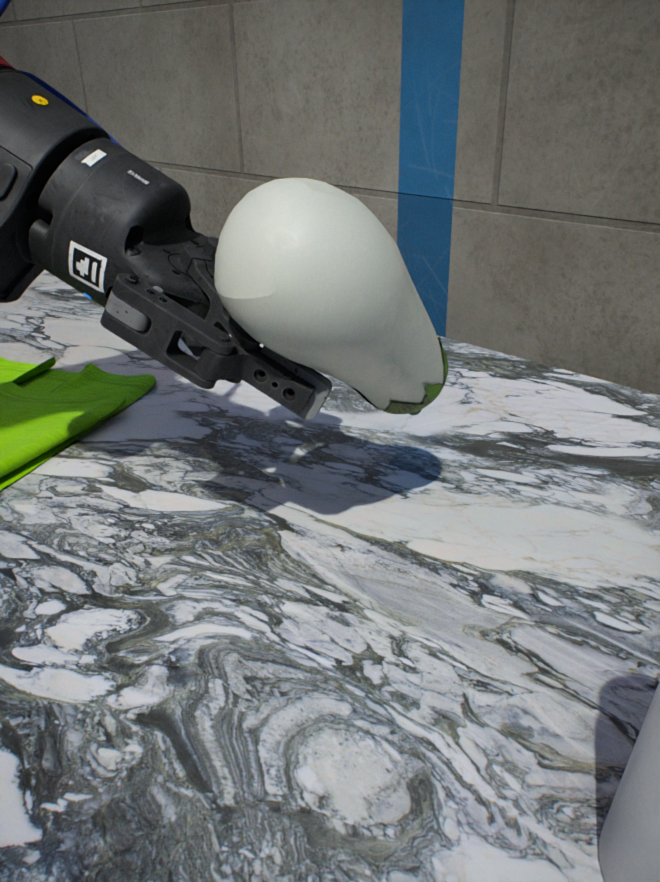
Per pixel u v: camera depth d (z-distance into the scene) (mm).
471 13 680
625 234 644
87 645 352
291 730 305
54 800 278
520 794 277
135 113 1114
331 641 351
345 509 457
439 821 267
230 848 259
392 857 255
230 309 309
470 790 278
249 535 433
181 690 325
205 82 976
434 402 601
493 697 319
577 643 348
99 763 292
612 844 241
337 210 293
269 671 335
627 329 671
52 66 1240
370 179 829
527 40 651
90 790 281
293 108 878
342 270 291
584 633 354
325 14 799
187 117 1027
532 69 656
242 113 944
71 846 261
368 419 574
